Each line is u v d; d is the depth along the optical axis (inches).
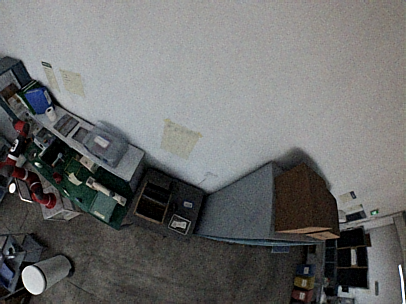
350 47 4.89
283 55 10.72
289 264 83.22
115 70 18.85
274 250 87.40
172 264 62.06
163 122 27.99
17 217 28.56
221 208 39.04
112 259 50.60
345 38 4.59
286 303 57.12
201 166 38.33
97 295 33.40
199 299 52.12
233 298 56.56
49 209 31.95
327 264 59.69
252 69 14.12
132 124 31.45
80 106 30.59
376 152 11.04
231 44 12.19
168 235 38.49
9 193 30.01
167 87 20.49
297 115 16.61
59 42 12.17
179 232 38.75
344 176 21.06
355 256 38.01
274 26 8.26
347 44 4.91
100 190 38.85
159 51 15.10
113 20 10.50
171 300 47.52
